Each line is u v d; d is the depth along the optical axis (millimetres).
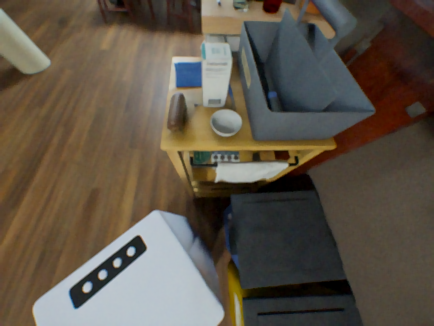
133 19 1983
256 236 499
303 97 291
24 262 848
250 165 369
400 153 365
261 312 420
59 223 941
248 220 520
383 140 400
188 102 373
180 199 1043
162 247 354
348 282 502
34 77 1483
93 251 887
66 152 1153
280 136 314
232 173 381
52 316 295
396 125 342
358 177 465
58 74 1519
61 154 1143
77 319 295
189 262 344
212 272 477
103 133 1244
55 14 2015
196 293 321
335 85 324
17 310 762
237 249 485
